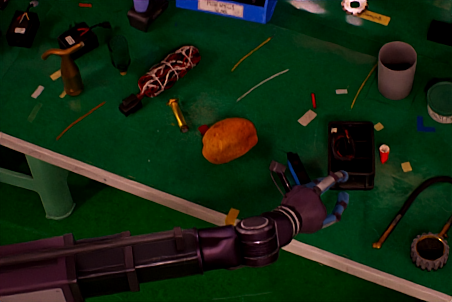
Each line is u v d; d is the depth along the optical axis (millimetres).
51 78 2544
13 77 2551
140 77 2533
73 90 2500
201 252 2017
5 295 1986
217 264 2029
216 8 2563
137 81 2527
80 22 2627
